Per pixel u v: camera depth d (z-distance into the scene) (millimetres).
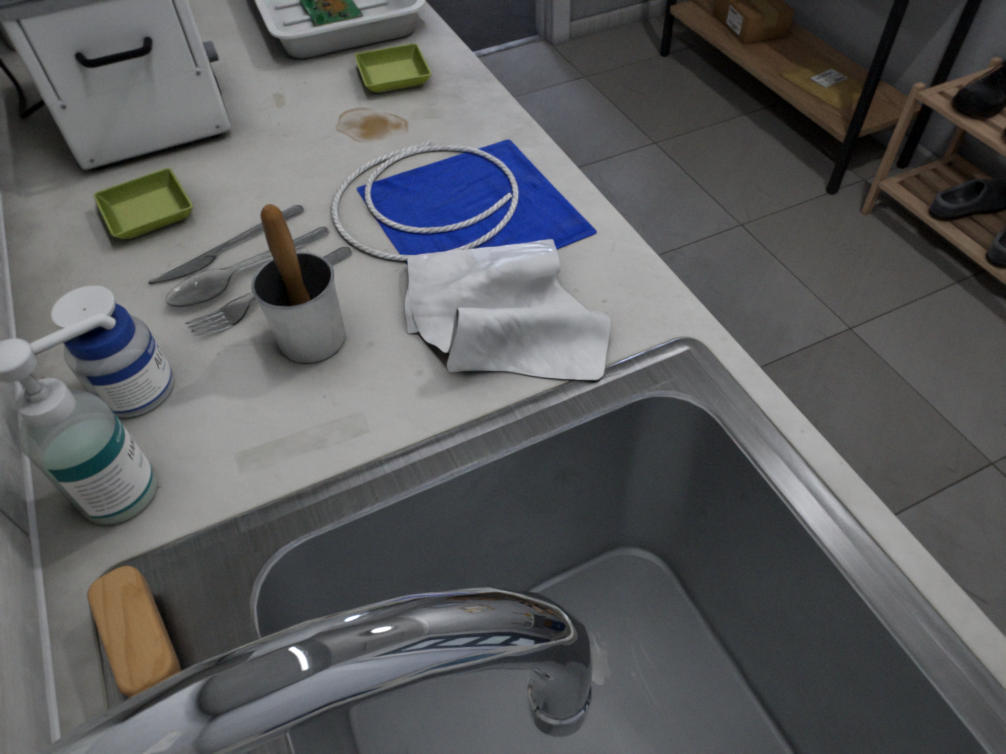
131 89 841
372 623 188
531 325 673
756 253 2115
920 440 1719
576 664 248
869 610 554
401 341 720
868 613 556
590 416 661
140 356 634
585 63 2760
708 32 2509
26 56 774
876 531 589
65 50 786
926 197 2068
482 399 676
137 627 512
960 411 1769
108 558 586
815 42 2457
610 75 2707
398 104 974
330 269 669
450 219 828
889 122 2182
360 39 1052
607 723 741
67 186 879
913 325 1939
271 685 173
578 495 739
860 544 579
